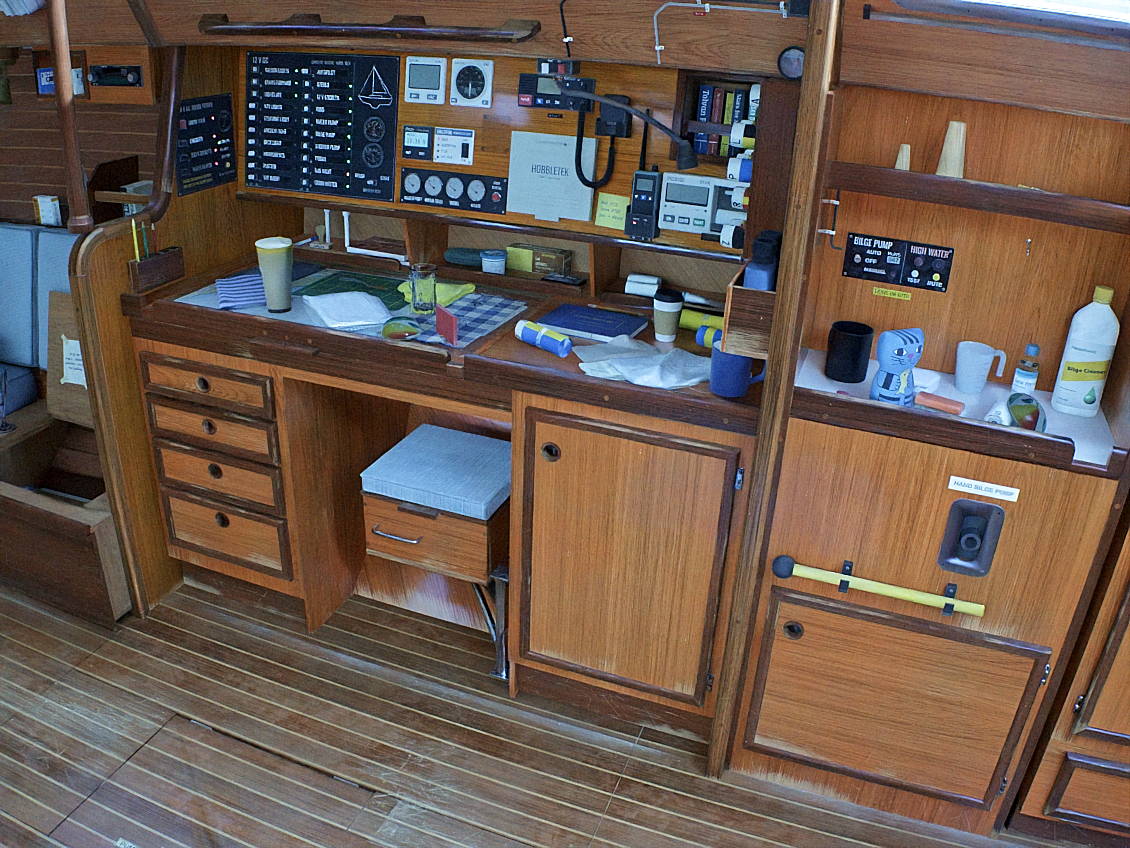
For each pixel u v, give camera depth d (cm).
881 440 161.1
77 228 196.6
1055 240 167.0
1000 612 165.3
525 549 198.8
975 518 161.5
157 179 219.0
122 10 206.4
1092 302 162.0
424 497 212.7
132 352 221.4
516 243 252.5
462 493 210.7
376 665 230.1
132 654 227.2
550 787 196.9
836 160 176.1
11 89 295.3
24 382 278.0
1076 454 153.1
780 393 160.3
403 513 217.4
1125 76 142.1
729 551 183.4
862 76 161.2
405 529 219.2
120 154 290.0
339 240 272.0
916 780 184.8
